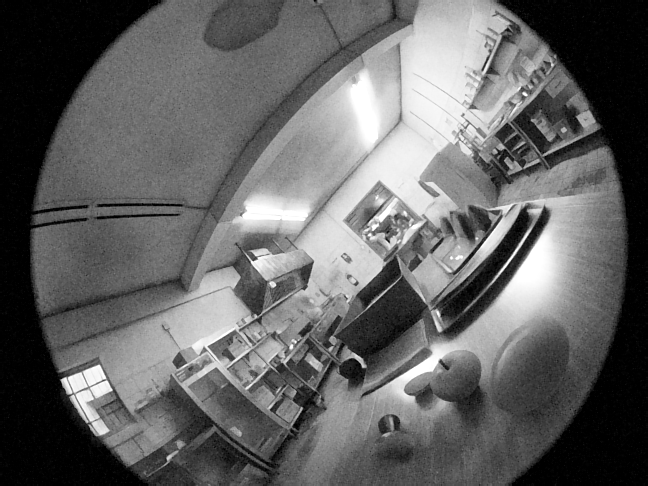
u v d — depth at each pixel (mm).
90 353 609
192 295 2737
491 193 2429
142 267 1780
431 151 4744
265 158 2101
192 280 2623
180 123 1119
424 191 4972
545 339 68
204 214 2312
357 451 212
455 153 2623
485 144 2061
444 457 98
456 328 340
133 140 808
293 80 1641
